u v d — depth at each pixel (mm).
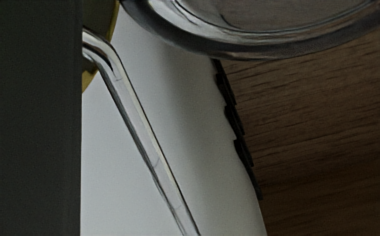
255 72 342
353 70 352
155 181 110
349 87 361
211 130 247
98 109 246
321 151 394
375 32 337
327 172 408
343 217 394
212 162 238
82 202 231
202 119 247
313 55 340
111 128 242
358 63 350
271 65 340
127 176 232
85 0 234
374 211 394
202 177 233
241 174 248
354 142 393
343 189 402
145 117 100
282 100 359
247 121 366
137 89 248
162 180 109
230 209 231
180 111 245
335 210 397
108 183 232
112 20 230
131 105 97
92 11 234
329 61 345
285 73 346
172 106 246
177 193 112
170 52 259
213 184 233
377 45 343
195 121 245
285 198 403
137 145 103
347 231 391
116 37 261
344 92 363
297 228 394
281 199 403
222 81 267
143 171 232
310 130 379
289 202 402
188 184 230
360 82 359
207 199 229
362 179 404
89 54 90
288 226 395
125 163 234
